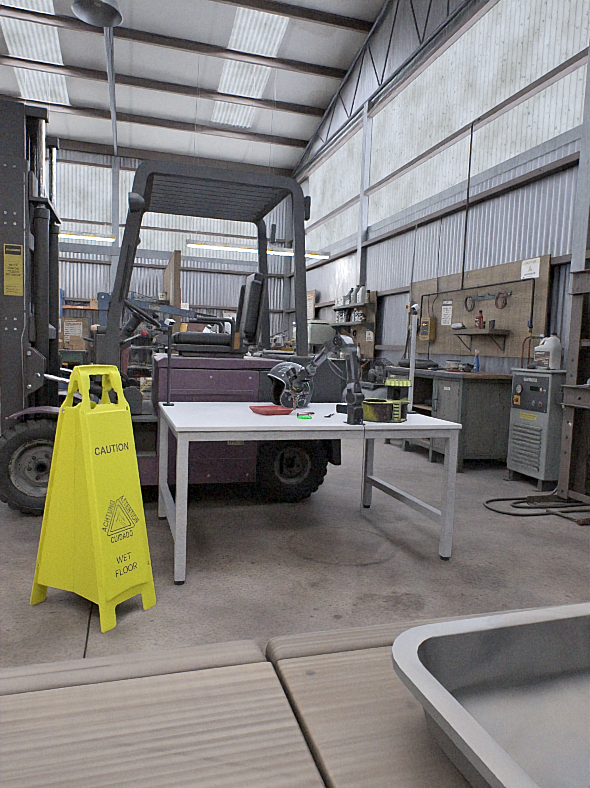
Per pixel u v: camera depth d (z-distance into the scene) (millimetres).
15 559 2702
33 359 3366
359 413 2678
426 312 6901
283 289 13261
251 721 210
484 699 218
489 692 221
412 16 7653
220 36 9012
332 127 10609
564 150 4911
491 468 5283
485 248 5978
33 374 3374
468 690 219
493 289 5635
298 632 2111
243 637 2060
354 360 2709
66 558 2172
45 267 3502
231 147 12099
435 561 2880
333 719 213
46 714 210
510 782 145
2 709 212
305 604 2342
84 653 1940
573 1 4854
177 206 4374
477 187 6139
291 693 229
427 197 7185
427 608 2350
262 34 9075
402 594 2475
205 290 12830
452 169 6643
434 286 6728
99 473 2104
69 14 8532
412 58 7474
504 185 5526
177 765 187
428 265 7131
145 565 2251
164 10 8469
